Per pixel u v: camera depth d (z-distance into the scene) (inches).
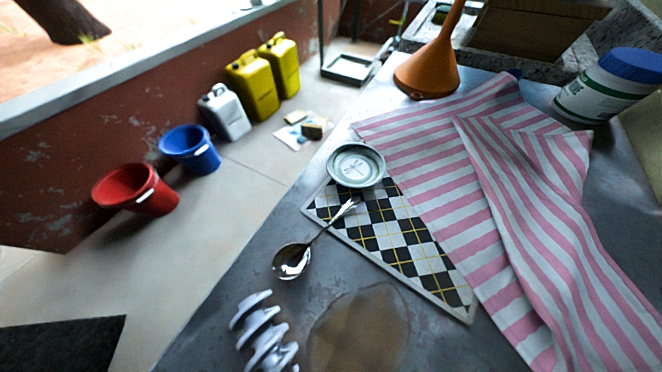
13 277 36.32
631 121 14.16
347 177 11.06
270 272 8.73
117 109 36.58
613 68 12.28
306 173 11.84
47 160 31.63
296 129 58.97
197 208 44.41
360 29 92.34
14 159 28.82
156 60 38.42
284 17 62.99
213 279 36.23
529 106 15.56
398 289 8.37
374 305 8.02
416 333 7.53
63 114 31.14
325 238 9.60
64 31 88.05
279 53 54.94
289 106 65.89
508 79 15.97
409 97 16.32
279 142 56.30
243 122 55.27
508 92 15.65
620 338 7.43
